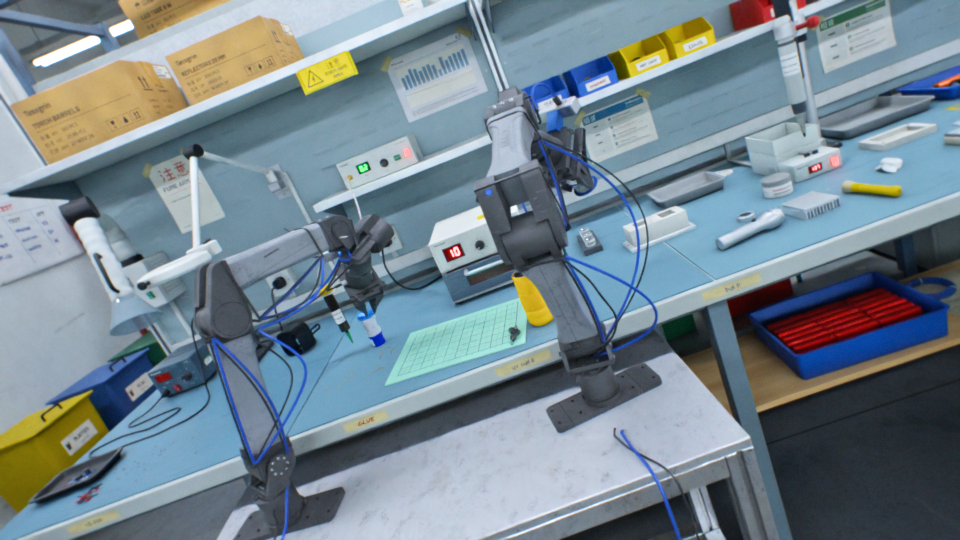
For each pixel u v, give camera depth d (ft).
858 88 4.981
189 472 3.297
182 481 3.261
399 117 4.952
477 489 2.640
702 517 3.875
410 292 5.089
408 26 4.079
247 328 2.764
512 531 2.347
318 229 3.131
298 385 3.953
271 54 4.086
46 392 10.124
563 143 3.145
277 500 2.863
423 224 5.266
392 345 3.983
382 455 3.247
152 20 5.423
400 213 5.224
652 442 2.485
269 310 2.847
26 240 10.842
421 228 5.277
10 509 8.841
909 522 3.898
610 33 4.809
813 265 3.004
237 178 5.060
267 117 4.905
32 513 3.630
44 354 10.361
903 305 4.772
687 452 2.349
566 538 4.888
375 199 5.166
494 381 3.144
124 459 3.901
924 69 5.018
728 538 4.298
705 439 2.380
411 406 3.171
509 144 2.389
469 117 4.977
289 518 2.903
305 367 2.843
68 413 8.735
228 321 2.700
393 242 5.187
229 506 7.609
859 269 6.382
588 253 4.174
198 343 5.086
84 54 14.650
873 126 4.368
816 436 4.897
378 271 5.325
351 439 3.570
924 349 4.516
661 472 2.316
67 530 3.332
